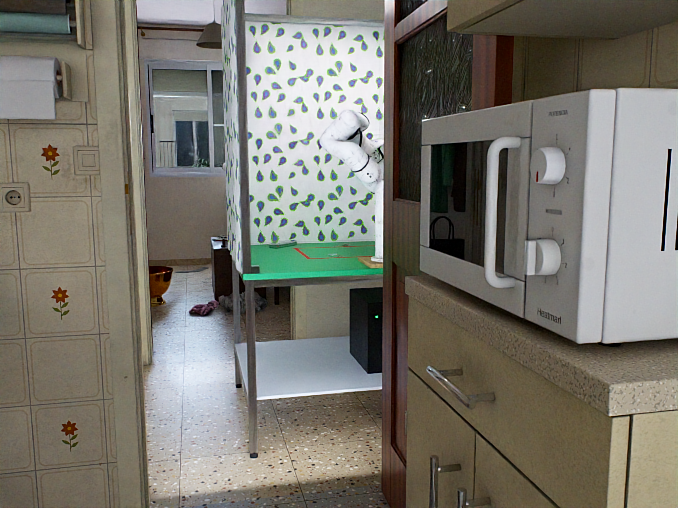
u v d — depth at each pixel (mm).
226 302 4731
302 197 3107
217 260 4928
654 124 604
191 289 5568
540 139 673
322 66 3031
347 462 2341
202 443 2505
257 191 3050
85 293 1830
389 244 1927
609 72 1117
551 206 657
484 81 1219
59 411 1861
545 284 674
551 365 643
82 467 1899
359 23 3009
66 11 1651
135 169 3318
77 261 1813
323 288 3650
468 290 865
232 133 2344
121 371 1873
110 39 1739
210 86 6703
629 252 618
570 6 865
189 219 6841
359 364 2755
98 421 1890
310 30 2998
